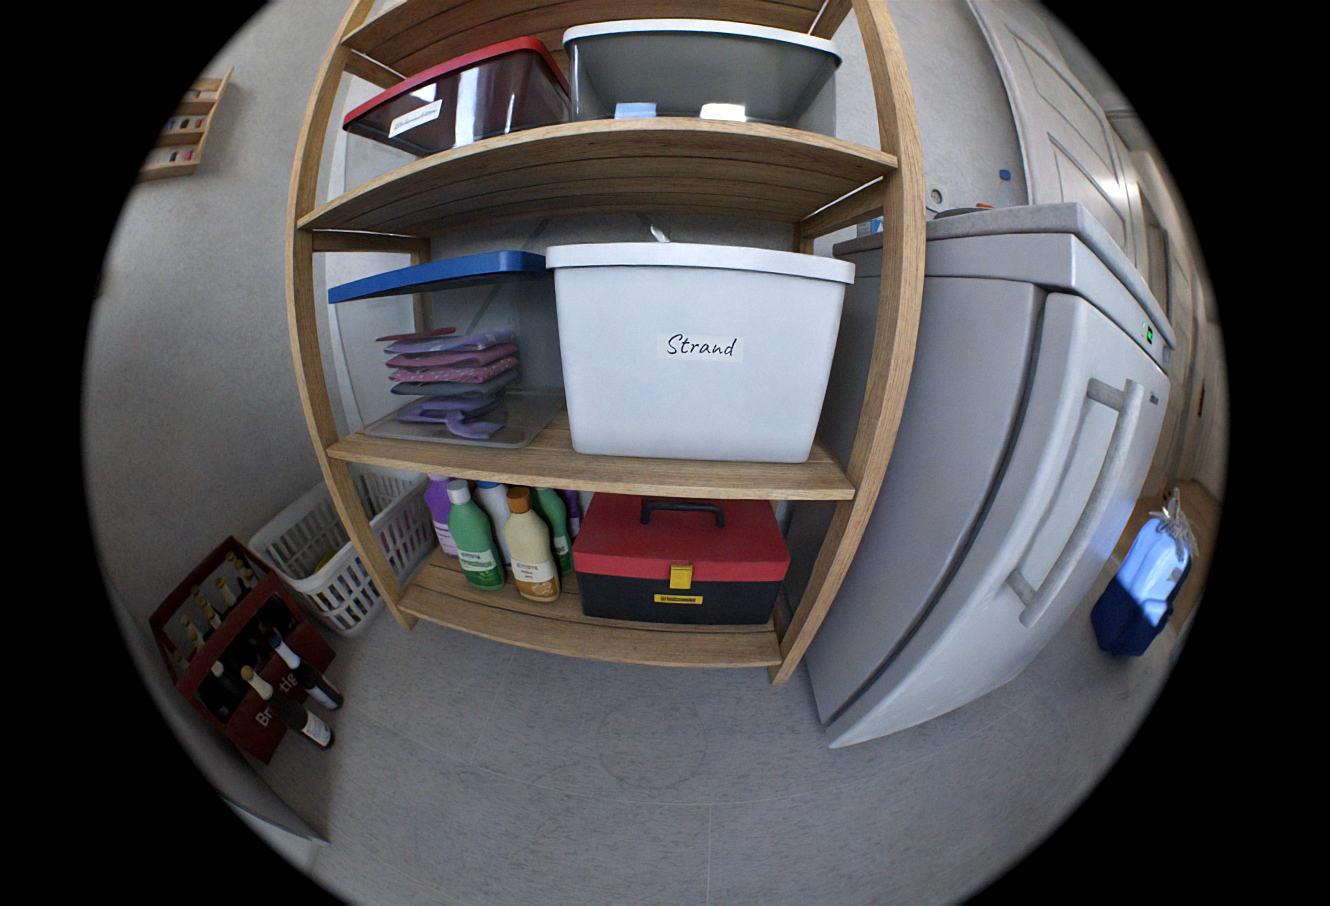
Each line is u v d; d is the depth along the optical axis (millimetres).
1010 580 194
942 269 285
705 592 581
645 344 390
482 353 494
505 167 321
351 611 577
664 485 393
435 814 225
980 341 240
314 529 664
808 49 240
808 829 244
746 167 337
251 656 246
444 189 353
